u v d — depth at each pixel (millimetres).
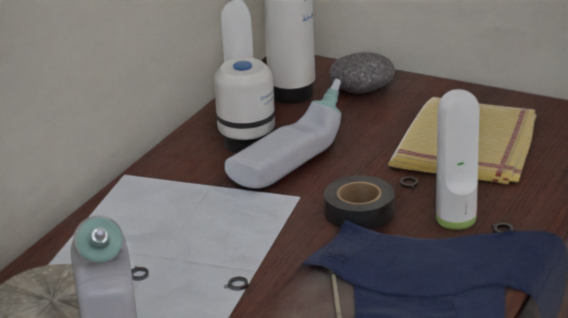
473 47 1399
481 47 1394
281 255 1072
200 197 1159
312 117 1219
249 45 1243
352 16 1453
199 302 1019
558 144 1215
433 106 1271
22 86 1083
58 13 1108
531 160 1191
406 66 1449
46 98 1116
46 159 1133
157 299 1025
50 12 1098
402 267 1038
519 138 1214
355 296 1014
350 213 1093
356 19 1452
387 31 1440
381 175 1180
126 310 902
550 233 1084
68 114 1149
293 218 1122
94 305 893
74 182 1177
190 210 1140
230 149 1229
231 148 1228
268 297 1021
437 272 1029
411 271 1031
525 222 1100
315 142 1196
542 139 1225
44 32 1096
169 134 1266
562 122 1253
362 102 1308
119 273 891
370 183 1130
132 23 1211
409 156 1189
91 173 1198
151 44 1246
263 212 1132
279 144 1175
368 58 1315
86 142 1182
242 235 1101
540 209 1117
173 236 1104
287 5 1259
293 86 1301
